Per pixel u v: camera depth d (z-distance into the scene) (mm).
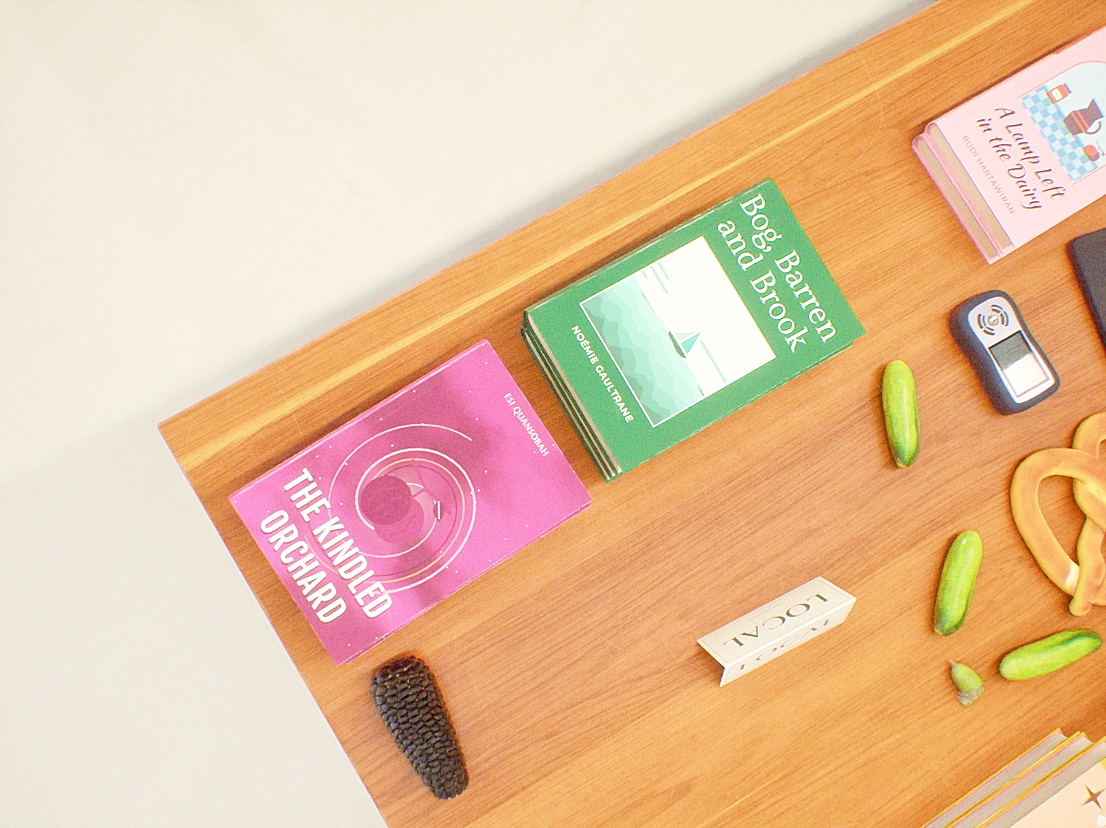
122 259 1876
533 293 1156
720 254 1057
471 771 1094
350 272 1910
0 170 1874
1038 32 1245
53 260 1865
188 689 1806
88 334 1856
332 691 1090
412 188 1938
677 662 1125
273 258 1900
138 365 1858
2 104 1887
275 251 1902
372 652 1098
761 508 1152
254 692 1815
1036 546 1156
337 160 1931
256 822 1792
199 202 1900
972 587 1137
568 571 1126
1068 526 1181
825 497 1160
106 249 1875
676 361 1041
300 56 1946
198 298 1881
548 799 1098
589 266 1165
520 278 1156
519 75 1980
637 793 1107
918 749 1139
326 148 1931
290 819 1798
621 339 1038
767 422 1163
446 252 1930
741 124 1199
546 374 1144
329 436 1001
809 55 2037
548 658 1114
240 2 1947
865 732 1135
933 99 1223
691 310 1048
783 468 1159
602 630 1122
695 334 1046
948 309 1197
